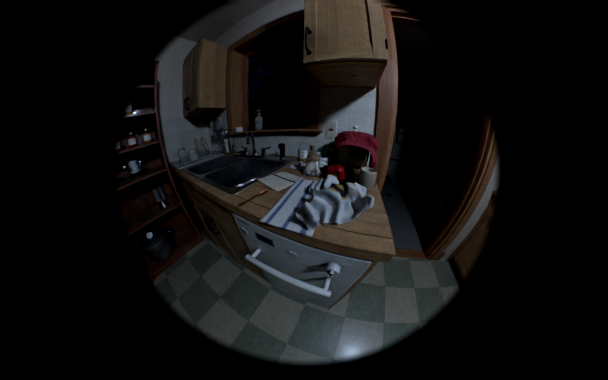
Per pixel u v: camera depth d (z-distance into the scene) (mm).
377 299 542
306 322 450
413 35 509
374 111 580
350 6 181
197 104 692
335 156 679
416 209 1509
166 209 638
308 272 315
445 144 1332
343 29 245
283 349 268
